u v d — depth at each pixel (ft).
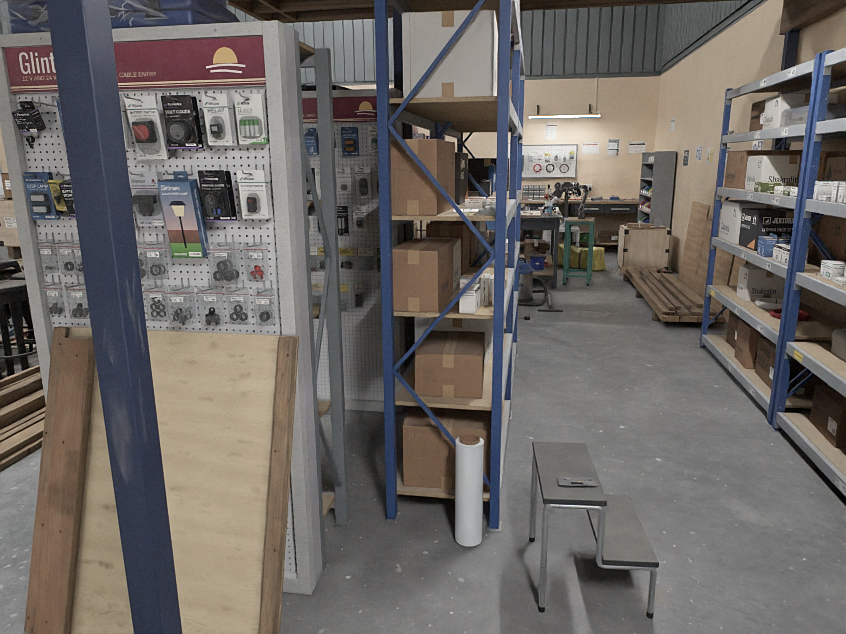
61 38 3.922
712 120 24.312
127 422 4.519
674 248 30.099
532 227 25.739
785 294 11.818
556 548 8.485
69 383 7.050
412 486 9.349
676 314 19.517
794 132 11.661
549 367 15.977
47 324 7.395
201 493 6.801
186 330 7.150
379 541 8.677
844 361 10.502
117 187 4.222
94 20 3.950
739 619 7.143
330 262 8.070
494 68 7.970
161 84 6.453
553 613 7.263
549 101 36.490
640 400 13.717
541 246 29.677
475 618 7.194
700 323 20.179
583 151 36.805
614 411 13.125
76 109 4.017
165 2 6.383
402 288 8.566
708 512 9.323
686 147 28.387
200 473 6.823
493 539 8.700
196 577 6.726
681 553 8.354
